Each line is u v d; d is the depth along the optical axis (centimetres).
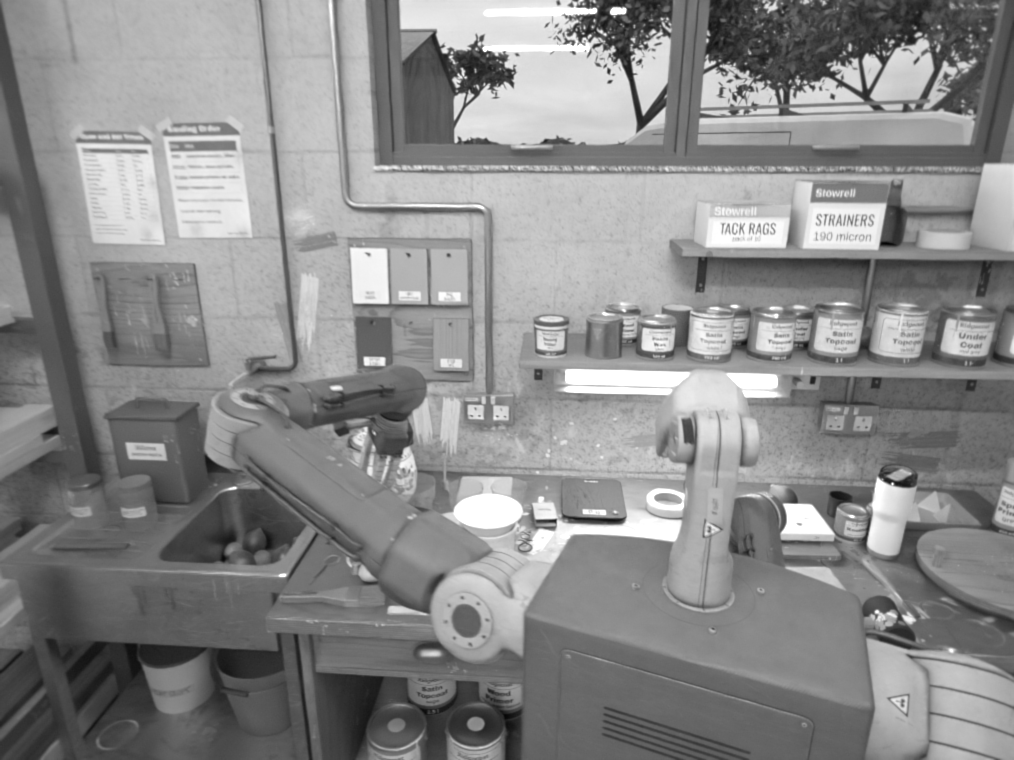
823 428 184.6
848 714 53.1
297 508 86.8
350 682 175.5
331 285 186.3
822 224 154.9
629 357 162.6
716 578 62.3
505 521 154.2
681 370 157.6
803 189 158.1
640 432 193.3
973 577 143.6
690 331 160.2
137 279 188.7
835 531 166.8
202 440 205.0
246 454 90.7
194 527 181.5
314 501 84.7
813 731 54.8
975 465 188.8
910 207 166.5
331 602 141.2
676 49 167.0
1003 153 167.6
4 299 195.1
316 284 186.4
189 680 197.1
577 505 178.5
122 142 177.9
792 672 55.6
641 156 174.8
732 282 177.7
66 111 176.7
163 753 186.1
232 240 184.4
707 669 57.0
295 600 141.4
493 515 156.1
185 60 170.4
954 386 182.1
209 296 190.1
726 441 58.3
